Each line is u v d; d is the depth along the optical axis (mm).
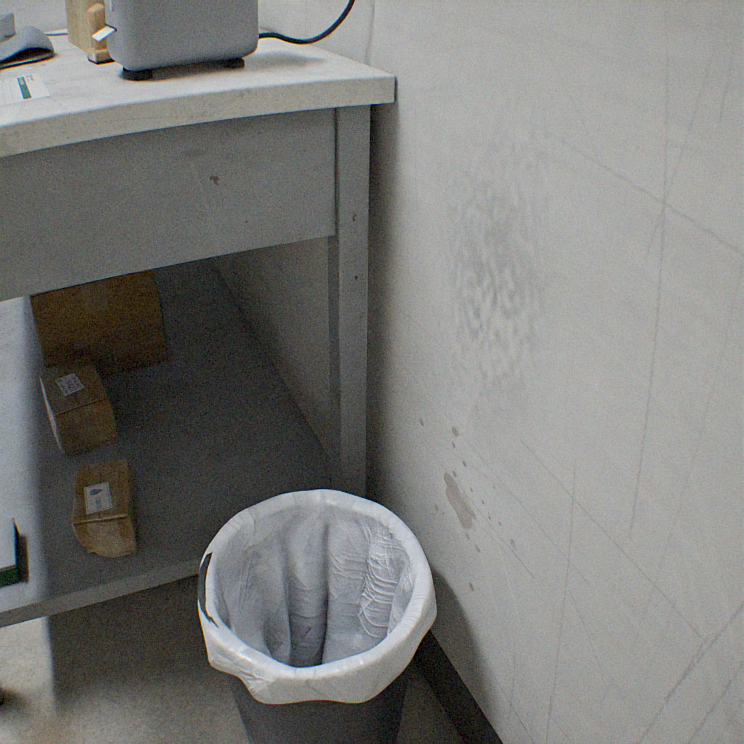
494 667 801
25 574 902
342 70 754
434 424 827
